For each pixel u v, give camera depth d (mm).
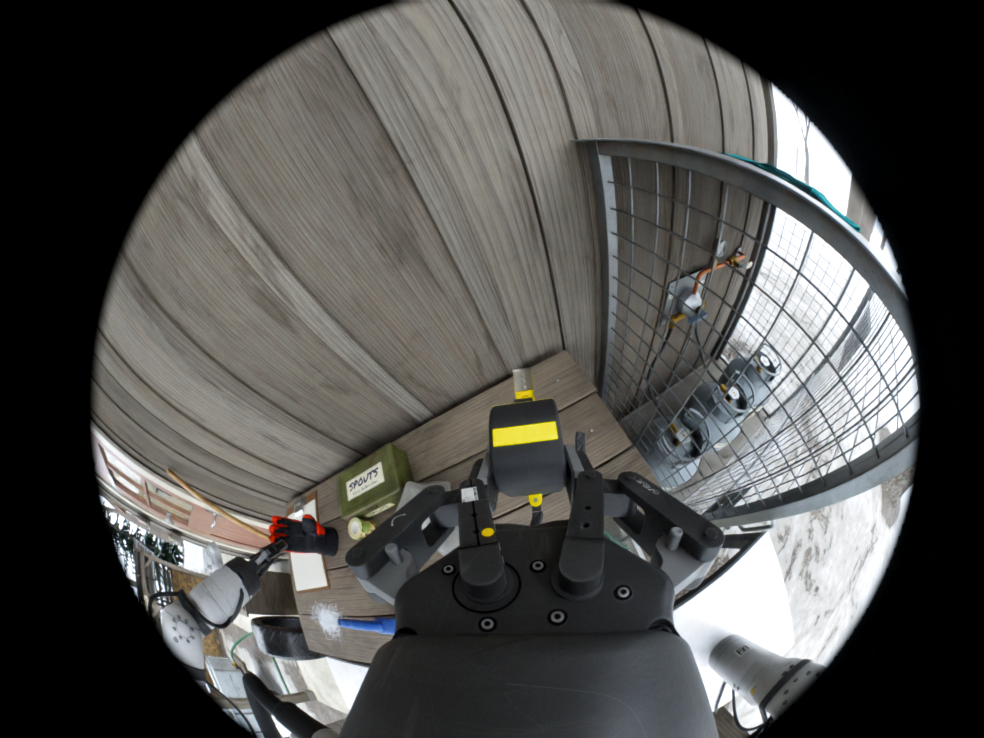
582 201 298
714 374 1124
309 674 641
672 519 65
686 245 424
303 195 148
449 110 136
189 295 108
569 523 70
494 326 446
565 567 51
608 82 102
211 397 239
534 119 169
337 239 221
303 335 296
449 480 465
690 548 54
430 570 61
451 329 422
